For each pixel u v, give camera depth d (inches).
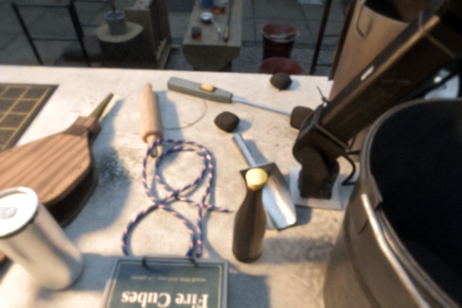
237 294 15.95
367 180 8.68
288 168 22.31
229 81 30.06
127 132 24.40
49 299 15.38
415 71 12.20
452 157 13.98
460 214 15.38
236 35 64.67
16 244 11.98
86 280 16.14
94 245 17.56
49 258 13.61
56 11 111.36
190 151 23.17
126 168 21.76
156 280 14.56
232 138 23.53
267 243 18.07
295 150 17.55
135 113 26.11
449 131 13.17
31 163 18.86
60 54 89.35
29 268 13.48
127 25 65.18
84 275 16.32
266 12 116.71
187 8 117.13
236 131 24.94
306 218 19.38
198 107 26.98
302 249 17.87
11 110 25.61
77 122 23.06
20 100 26.62
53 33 98.76
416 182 15.30
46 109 26.10
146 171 21.63
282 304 15.66
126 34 62.15
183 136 24.30
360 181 10.14
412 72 12.27
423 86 18.10
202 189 20.70
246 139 24.32
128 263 15.09
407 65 12.17
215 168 22.07
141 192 20.34
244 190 20.77
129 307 13.65
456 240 16.10
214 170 21.93
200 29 62.09
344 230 11.96
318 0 126.97
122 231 18.26
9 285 15.78
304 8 121.21
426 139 13.48
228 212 19.50
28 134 23.84
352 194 11.59
